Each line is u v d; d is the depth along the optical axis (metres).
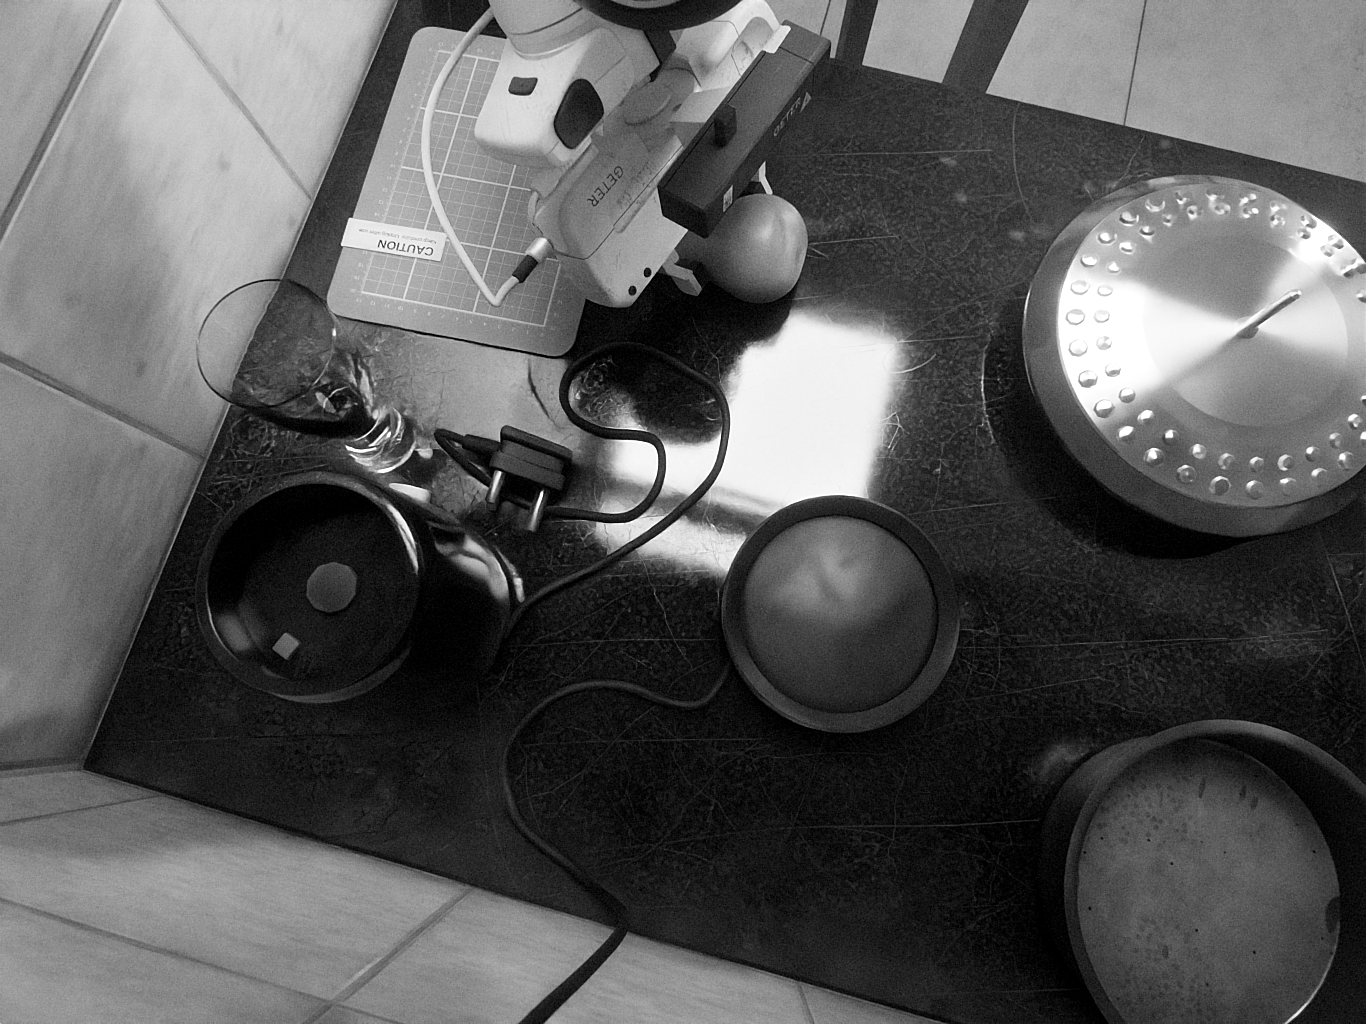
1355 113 1.613
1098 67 1.635
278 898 0.403
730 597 0.524
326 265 0.599
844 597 0.529
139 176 0.452
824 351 0.584
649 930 0.503
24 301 0.404
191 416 0.543
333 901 0.420
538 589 0.548
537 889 0.508
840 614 0.526
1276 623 0.543
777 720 0.530
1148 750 0.459
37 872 0.355
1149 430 0.506
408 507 0.418
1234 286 0.519
